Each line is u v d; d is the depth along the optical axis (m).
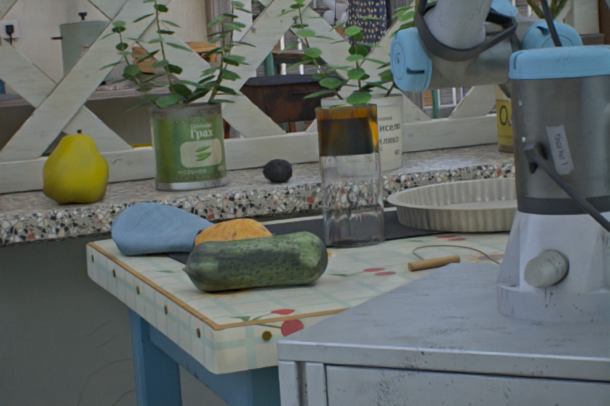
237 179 2.214
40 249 2.201
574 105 1.164
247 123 2.352
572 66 1.161
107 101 7.198
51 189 2.039
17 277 2.195
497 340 1.126
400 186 2.138
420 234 1.829
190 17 7.282
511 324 1.176
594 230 1.173
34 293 2.205
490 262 1.626
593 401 1.060
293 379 1.175
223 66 2.324
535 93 1.175
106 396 2.253
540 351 1.083
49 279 2.210
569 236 1.174
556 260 1.158
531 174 1.189
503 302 1.212
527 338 1.126
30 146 2.245
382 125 2.175
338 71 2.390
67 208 2.013
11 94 7.055
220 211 2.060
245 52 2.332
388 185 2.133
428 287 1.348
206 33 7.314
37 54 7.074
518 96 1.191
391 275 1.590
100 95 6.660
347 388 1.155
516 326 1.168
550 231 1.180
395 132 2.192
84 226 2.005
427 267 1.609
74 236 2.004
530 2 2.284
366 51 2.178
